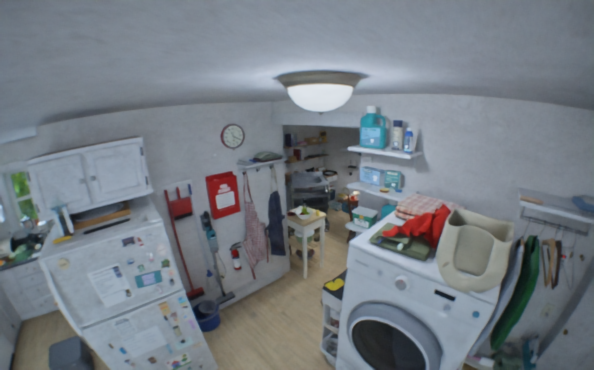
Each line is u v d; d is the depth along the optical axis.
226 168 2.267
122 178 1.165
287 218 3.024
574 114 0.682
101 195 1.084
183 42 0.336
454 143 1.246
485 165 1.130
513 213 1.043
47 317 1.738
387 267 0.809
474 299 0.572
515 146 0.975
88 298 0.898
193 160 2.009
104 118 1.393
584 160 0.683
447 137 1.270
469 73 0.556
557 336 0.733
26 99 0.365
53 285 0.723
